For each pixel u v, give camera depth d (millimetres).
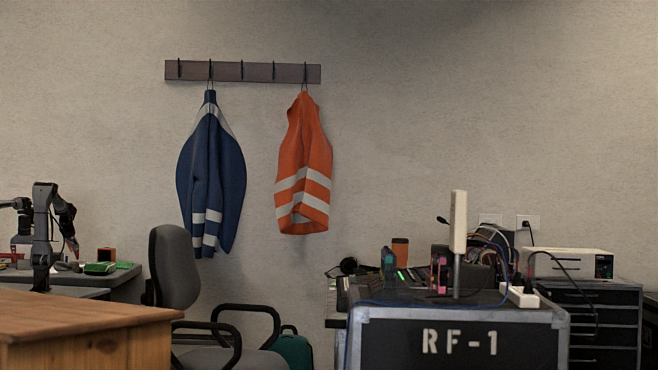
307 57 5644
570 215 5655
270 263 5665
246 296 5669
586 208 5654
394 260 3347
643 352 5341
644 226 5654
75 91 5652
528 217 5648
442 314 3150
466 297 3448
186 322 4102
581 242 5657
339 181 5656
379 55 5642
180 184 5657
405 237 5660
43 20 5646
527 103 5644
